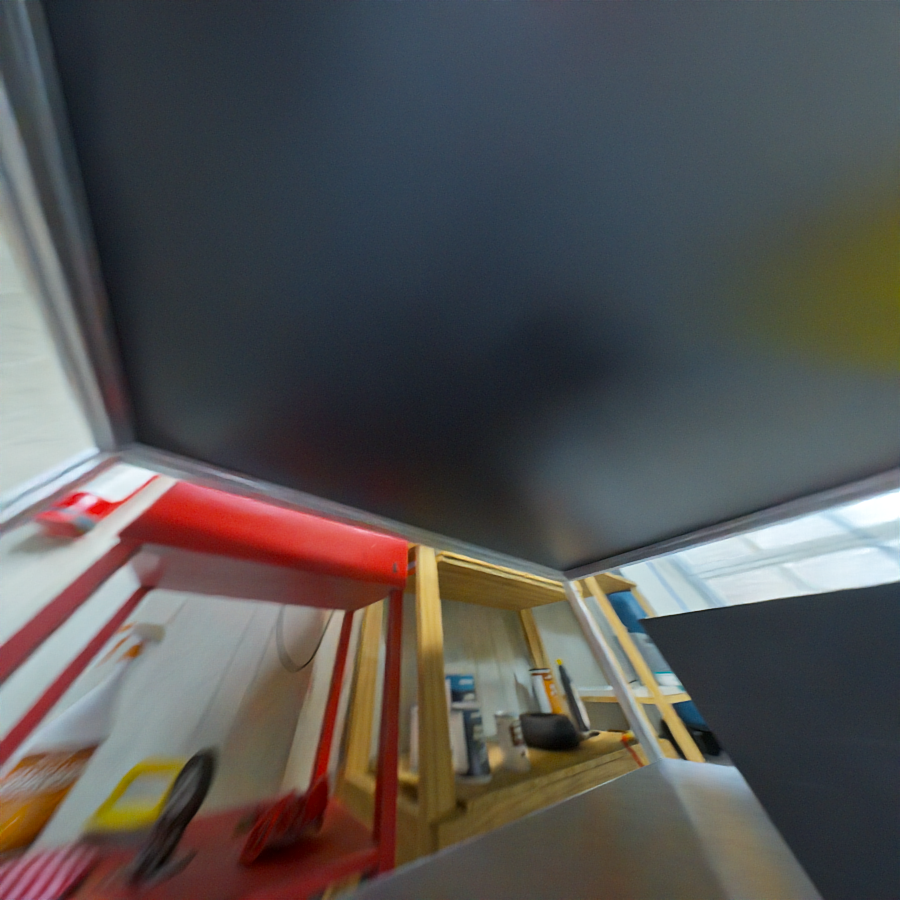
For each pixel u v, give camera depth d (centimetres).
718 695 18.1
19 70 16.3
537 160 20.6
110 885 29.7
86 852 35.9
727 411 40.9
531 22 16.3
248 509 55.3
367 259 25.2
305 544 57.5
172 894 28.2
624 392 37.8
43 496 32.3
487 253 25.1
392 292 27.4
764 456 49.7
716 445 47.0
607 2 15.8
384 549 69.9
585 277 26.8
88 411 34.1
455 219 23.2
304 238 23.9
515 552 84.9
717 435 45.1
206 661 69.8
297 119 18.9
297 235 23.8
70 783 37.9
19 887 26.7
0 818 33.0
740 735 16.7
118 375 33.3
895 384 37.7
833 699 14.8
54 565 65.7
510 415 40.6
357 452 46.3
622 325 30.5
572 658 162.3
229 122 18.9
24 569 62.5
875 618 14.9
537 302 28.4
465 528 70.6
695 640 20.1
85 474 36.5
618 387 37.1
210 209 22.3
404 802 49.6
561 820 36.9
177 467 44.1
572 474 52.8
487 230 23.8
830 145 20.4
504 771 60.4
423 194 21.9
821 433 45.2
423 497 58.2
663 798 42.5
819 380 36.9
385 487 54.9
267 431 42.0
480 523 68.5
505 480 53.9
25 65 16.3
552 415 40.8
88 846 37.3
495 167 20.9
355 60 17.1
